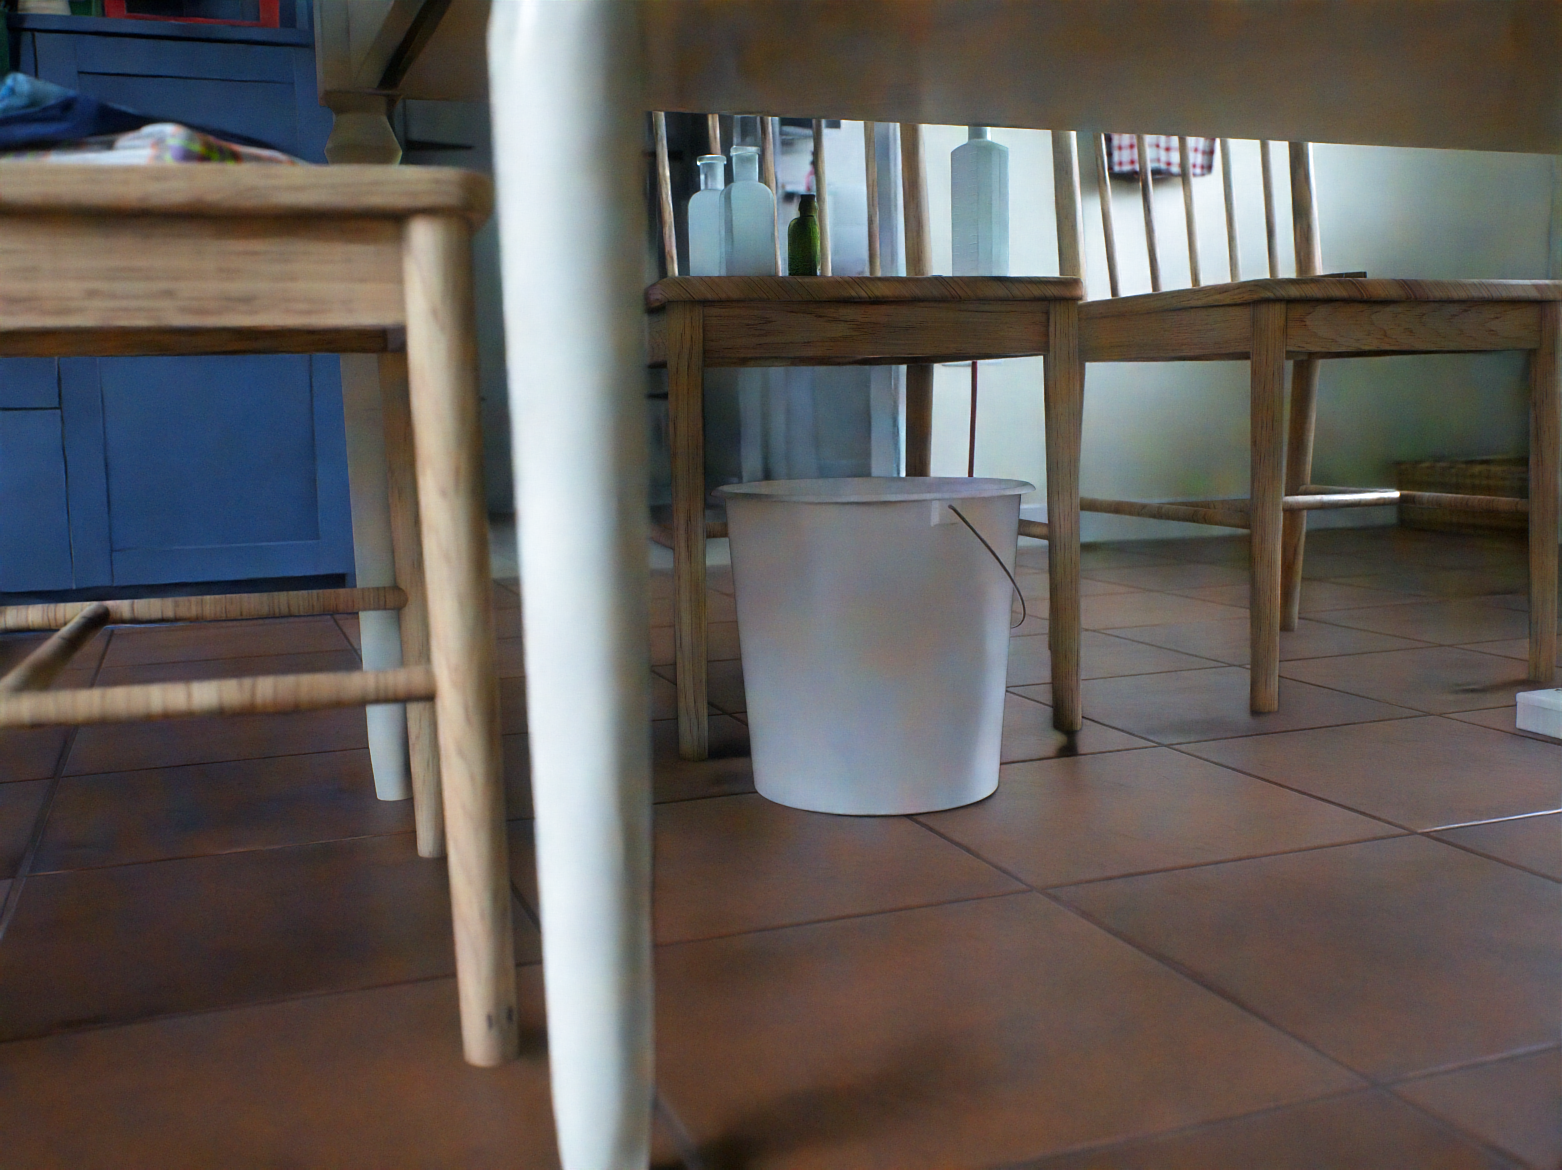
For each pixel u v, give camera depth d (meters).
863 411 6.140
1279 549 1.626
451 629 0.771
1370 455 3.790
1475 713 1.610
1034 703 1.709
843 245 6.032
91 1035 0.849
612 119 0.587
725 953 0.955
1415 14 1.083
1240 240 3.593
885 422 3.365
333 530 2.518
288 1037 0.841
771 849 1.174
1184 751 1.468
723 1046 0.817
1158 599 2.543
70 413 2.363
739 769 1.430
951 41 1.137
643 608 0.624
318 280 0.748
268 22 2.415
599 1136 0.637
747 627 1.300
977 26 1.093
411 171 0.737
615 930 0.627
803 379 5.771
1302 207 2.090
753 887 1.083
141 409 2.405
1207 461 3.623
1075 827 1.217
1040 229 3.406
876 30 1.099
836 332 1.474
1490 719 1.580
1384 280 1.627
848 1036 0.827
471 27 1.066
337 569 2.527
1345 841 1.165
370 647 1.323
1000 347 1.518
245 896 1.086
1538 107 1.457
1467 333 1.699
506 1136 0.722
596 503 0.602
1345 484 3.772
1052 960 0.932
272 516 2.490
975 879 1.091
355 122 1.268
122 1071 0.802
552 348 0.593
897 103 1.373
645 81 1.257
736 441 4.838
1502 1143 0.696
